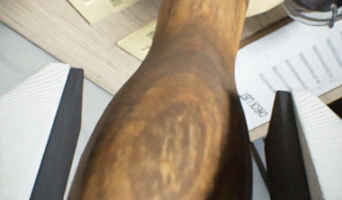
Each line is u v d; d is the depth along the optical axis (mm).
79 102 100
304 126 92
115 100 110
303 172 87
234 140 104
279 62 780
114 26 617
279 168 93
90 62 655
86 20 595
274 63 778
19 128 83
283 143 92
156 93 106
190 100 105
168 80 109
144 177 93
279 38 732
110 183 94
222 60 121
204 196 94
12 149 79
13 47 562
